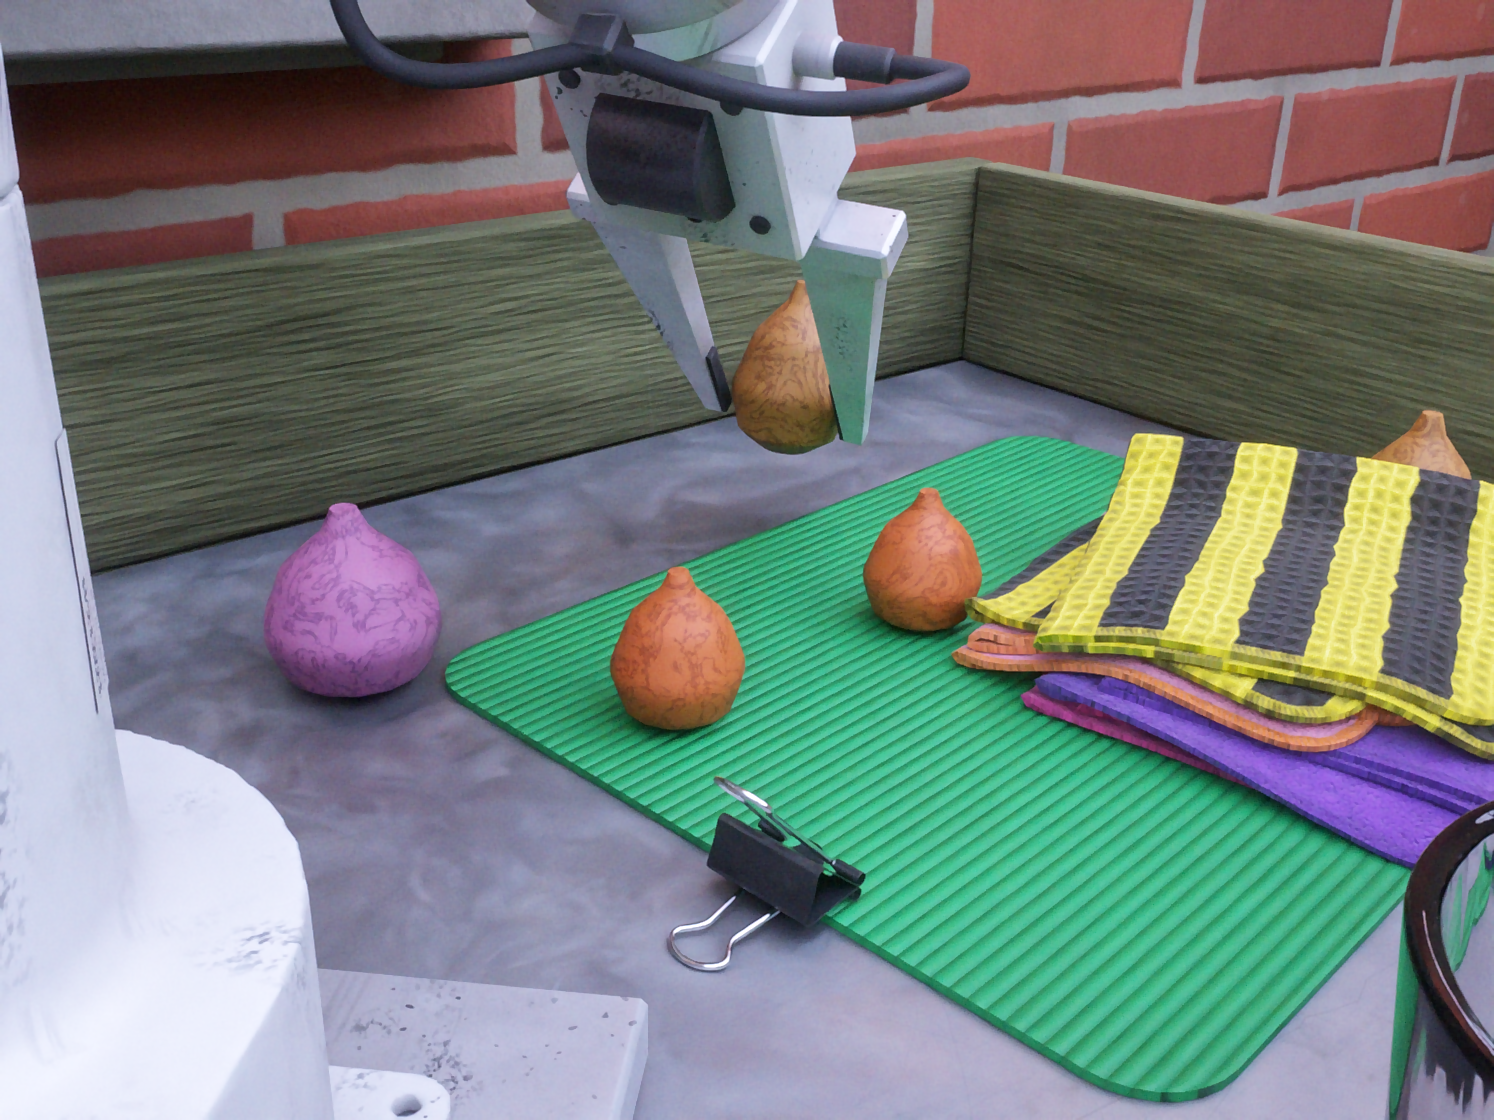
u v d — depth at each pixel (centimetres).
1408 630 41.4
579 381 62.2
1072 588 44.9
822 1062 31.1
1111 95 83.0
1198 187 91.3
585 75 39.9
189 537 53.3
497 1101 27.7
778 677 45.5
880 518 57.2
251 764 40.9
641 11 35.1
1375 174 104.6
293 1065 20.0
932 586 46.7
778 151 39.5
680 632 40.8
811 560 53.5
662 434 66.3
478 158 59.1
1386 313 59.2
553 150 61.2
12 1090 17.4
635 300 62.7
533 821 38.8
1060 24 78.4
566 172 61.9
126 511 51.5
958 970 33.4
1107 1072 30.7
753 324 67.4
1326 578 44.5
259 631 48.0
